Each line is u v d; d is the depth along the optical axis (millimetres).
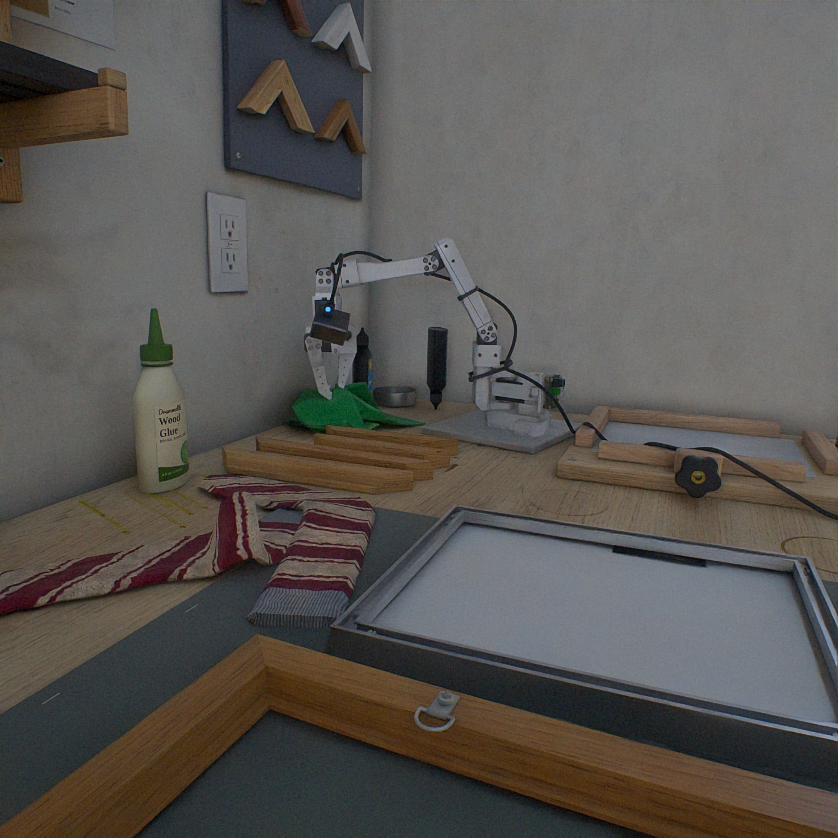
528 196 1009
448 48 1012
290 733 288
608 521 565
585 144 962
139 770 234
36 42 527
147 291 675
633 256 967
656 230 947
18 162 507
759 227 895
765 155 875
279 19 811
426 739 272
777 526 559
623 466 671
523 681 306
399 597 399
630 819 235
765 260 900
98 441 636
